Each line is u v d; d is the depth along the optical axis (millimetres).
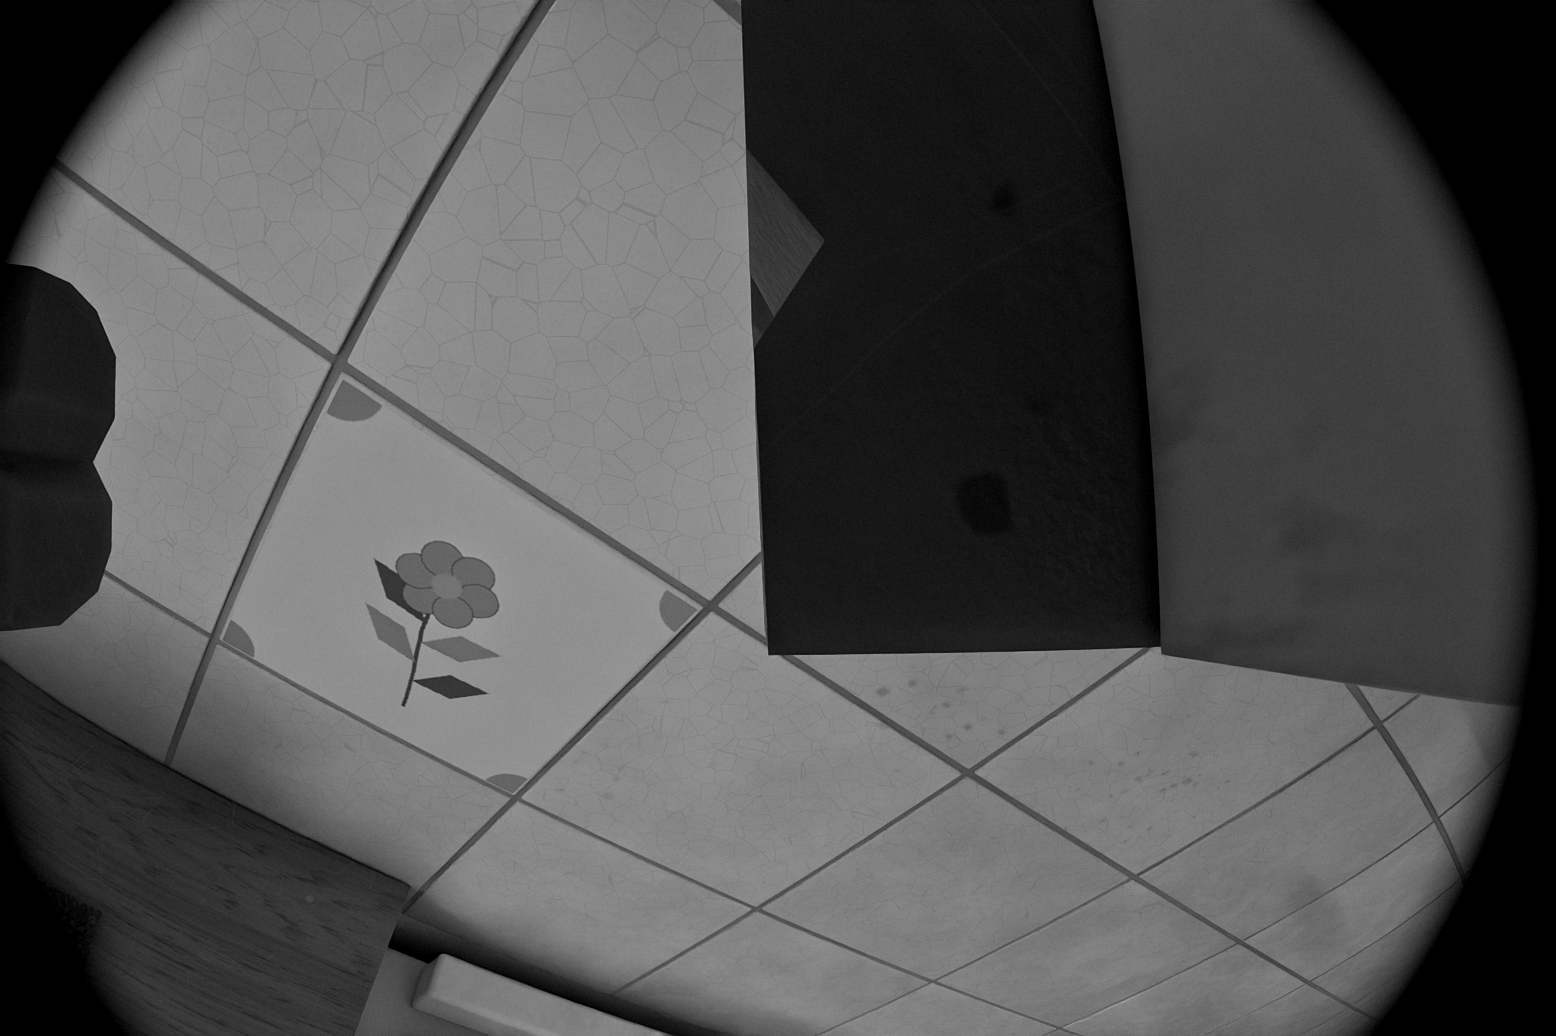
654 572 251
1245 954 422
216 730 299
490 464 228
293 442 222
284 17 155
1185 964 424
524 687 280
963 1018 456
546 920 380
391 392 213
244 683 282
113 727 301
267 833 328
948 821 329
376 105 169
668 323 202
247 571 250
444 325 202
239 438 221
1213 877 365
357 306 198
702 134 175
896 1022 456
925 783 313
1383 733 305
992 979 423
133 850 278
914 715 289
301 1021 281
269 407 215
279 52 160
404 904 378
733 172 180
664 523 239
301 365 208
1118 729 295
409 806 325
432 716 290
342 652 271
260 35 157
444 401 215
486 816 328
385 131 172
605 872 352
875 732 295
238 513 237
